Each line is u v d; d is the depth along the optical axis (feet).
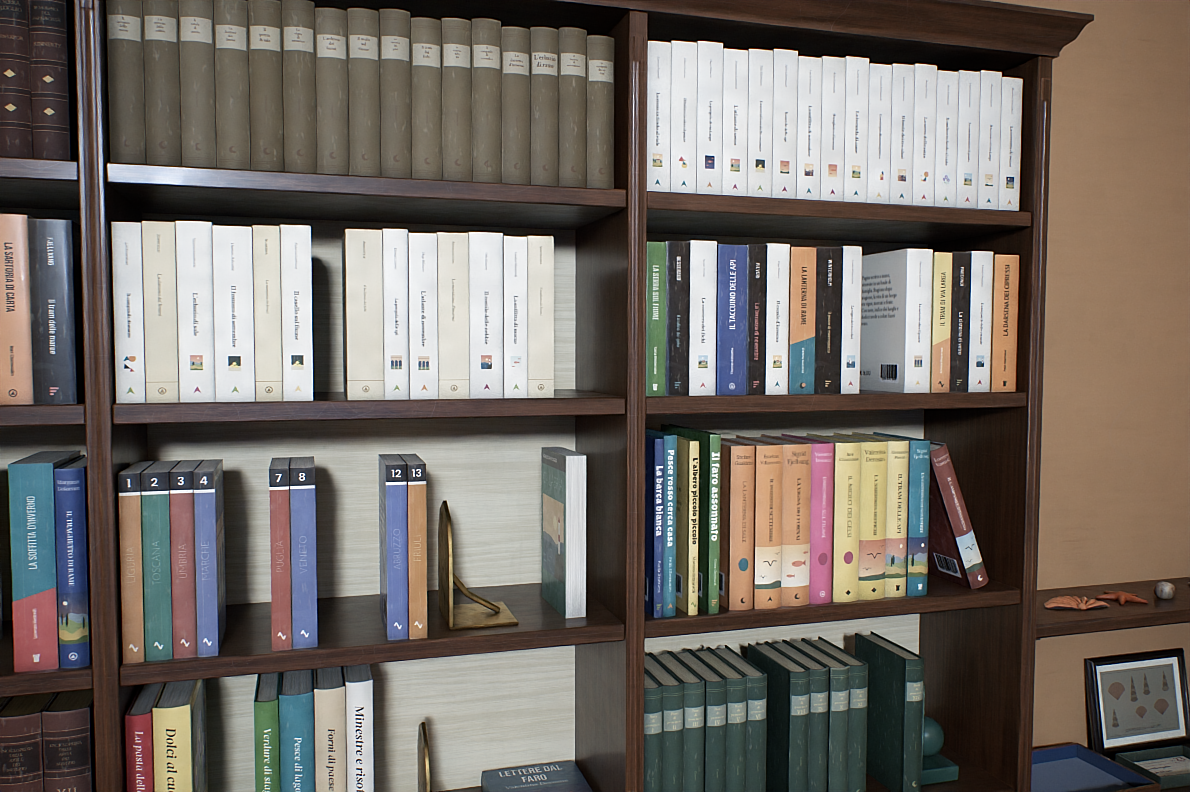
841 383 4.166
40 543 3.285
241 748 4.208
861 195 4.136
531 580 4.552
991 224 4.295
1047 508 5.494
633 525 3.856
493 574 4.496
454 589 4.422
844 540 4.203
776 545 4.109
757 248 4.005
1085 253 5.472
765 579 4.100
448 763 4.483
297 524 3.525
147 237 3.325
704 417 4.766
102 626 3.302
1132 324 5.600
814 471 4.162
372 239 3.546
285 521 3.507
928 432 5.105
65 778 3.349
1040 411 4.412
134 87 3.293
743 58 3.940
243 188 3.373
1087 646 5.635
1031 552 4.439
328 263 4.201
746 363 4.023
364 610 4.065
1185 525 5.803
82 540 3.325
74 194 3.488
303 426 4.208
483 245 3.673
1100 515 5.609
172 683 3.711
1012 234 4.479
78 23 3.182
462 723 4.492
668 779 4.028
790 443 4.262
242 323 3.426
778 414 4.885
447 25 3.592
